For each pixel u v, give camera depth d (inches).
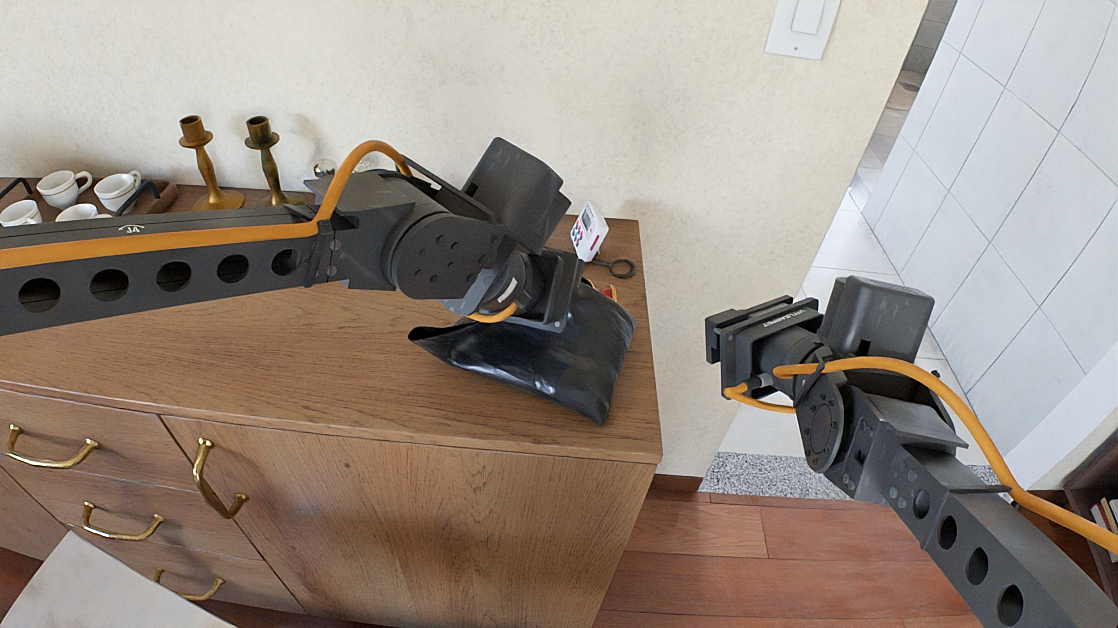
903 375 13.75
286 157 32.63
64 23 26.94
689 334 40.98
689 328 40.55
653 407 23.99
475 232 13.75
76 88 29.71
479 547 29.58
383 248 12.66
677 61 27.59
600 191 33.08
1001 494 57.38
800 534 53.58
